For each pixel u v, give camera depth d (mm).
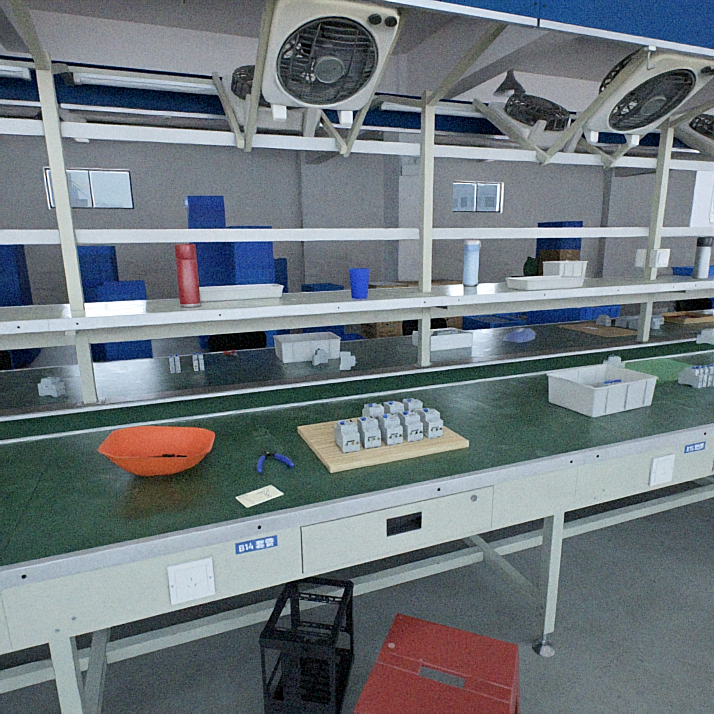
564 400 1680
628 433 1458
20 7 1267
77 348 1704
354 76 1596
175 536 973
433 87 5851
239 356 2520
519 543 1938
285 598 1464
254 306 1723
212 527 1001
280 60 1488
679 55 1768
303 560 1107
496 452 1340
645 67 1782
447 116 2692
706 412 1624
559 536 1533
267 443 1421
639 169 13291
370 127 2546
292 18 1341
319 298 1941
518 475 1259
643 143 3206
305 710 1331
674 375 2055
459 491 1202
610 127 2061
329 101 1636
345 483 1179
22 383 2078
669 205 15295
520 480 1292
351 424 1319
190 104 2244
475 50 1653
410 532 1197
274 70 1479
